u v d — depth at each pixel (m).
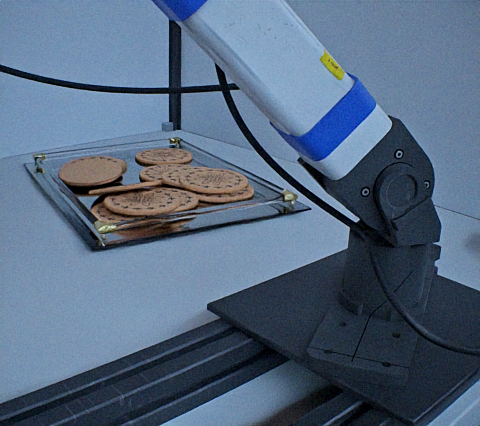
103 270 0.627
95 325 0.520
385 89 0.875
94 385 0.377
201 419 0.404
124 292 0.581
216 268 0.639
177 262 0.651
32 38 1.026
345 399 0.365
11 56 1.010
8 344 0.482
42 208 0.804
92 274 0.617
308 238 0.724
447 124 0.808
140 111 1.232
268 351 0.460
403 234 0.394
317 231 0.746
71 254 0.663
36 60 1.045
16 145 1.067
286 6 0.338
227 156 1.084
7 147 1.056
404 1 0.812
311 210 0.820
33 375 0.443
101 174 0.877
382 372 0.366
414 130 0.852
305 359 0.394
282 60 0.347
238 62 0.342
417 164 0.387
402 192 0.384
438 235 0.403
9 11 0.981
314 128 0.359
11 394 0.418
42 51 1.047
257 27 0.336
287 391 0.437
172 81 1.246
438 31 0.783
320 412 0.353
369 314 0.436
